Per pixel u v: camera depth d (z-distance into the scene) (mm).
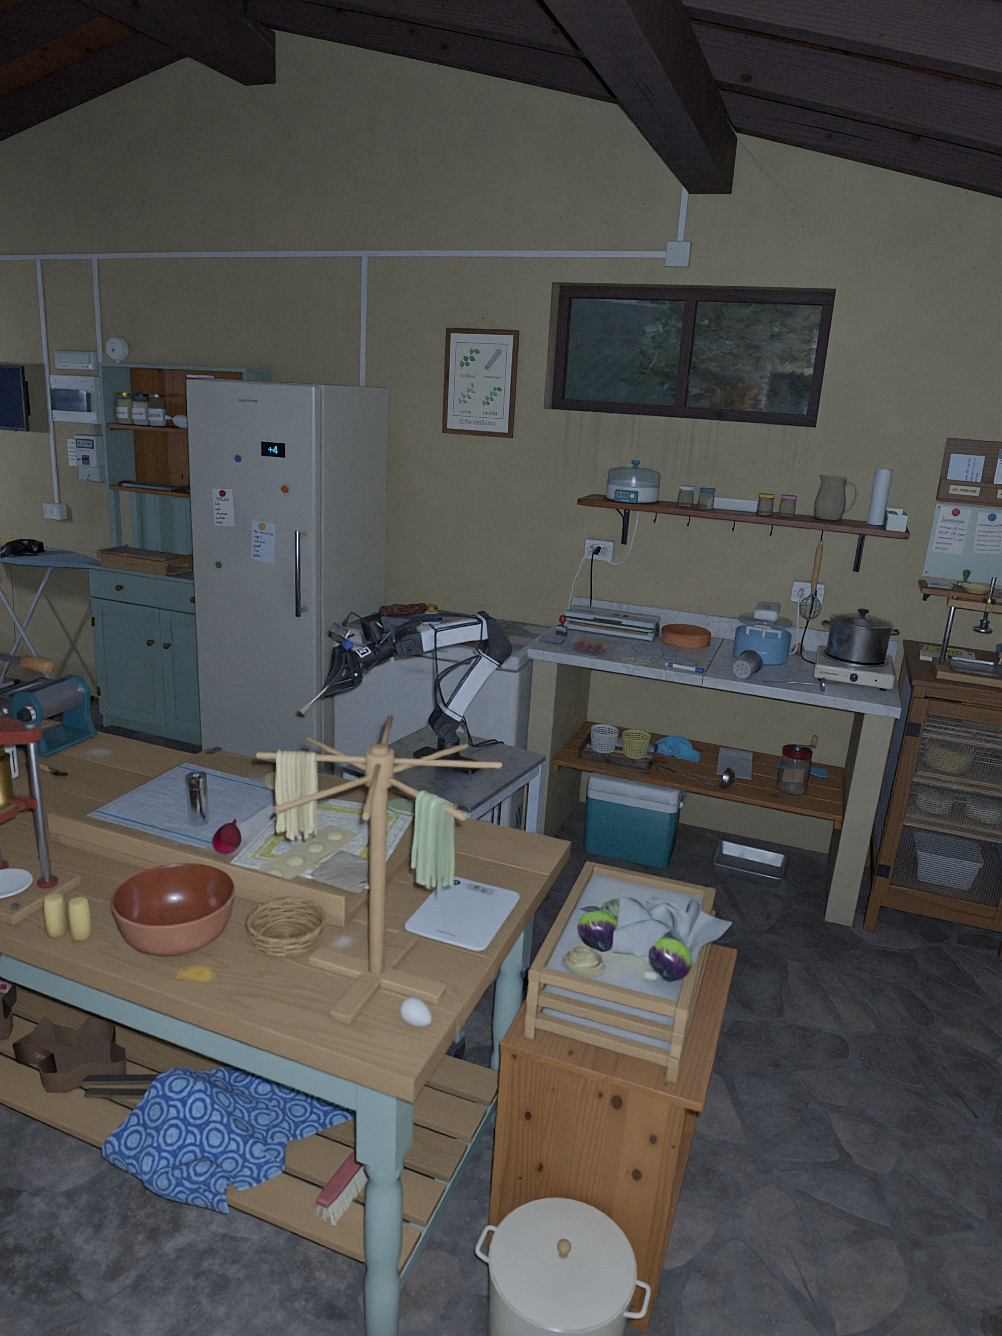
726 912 3316
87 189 4260
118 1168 2087
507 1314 1533
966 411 3179
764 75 2621
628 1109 1644
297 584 3489
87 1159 2103
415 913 1757
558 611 3951
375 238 3807
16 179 4395
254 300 4091
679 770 3524
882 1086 2485
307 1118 2022
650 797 3528
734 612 3671
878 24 2035
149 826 2018
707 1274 1911
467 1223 2005
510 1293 1538
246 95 3845
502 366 3740
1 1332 1695
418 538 4104
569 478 3776
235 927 1706
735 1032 2678
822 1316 1829
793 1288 1889
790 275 3271
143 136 4077
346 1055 1397
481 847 2063
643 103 2318
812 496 3445
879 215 3117
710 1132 2299
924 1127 2344
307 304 4001
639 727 3955
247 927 1631
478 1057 2521
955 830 3021
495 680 3435
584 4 1738
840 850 3197
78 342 4514
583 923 1737
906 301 3157
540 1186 1771
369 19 3474
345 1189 1838
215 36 3403
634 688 3916
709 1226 2028
